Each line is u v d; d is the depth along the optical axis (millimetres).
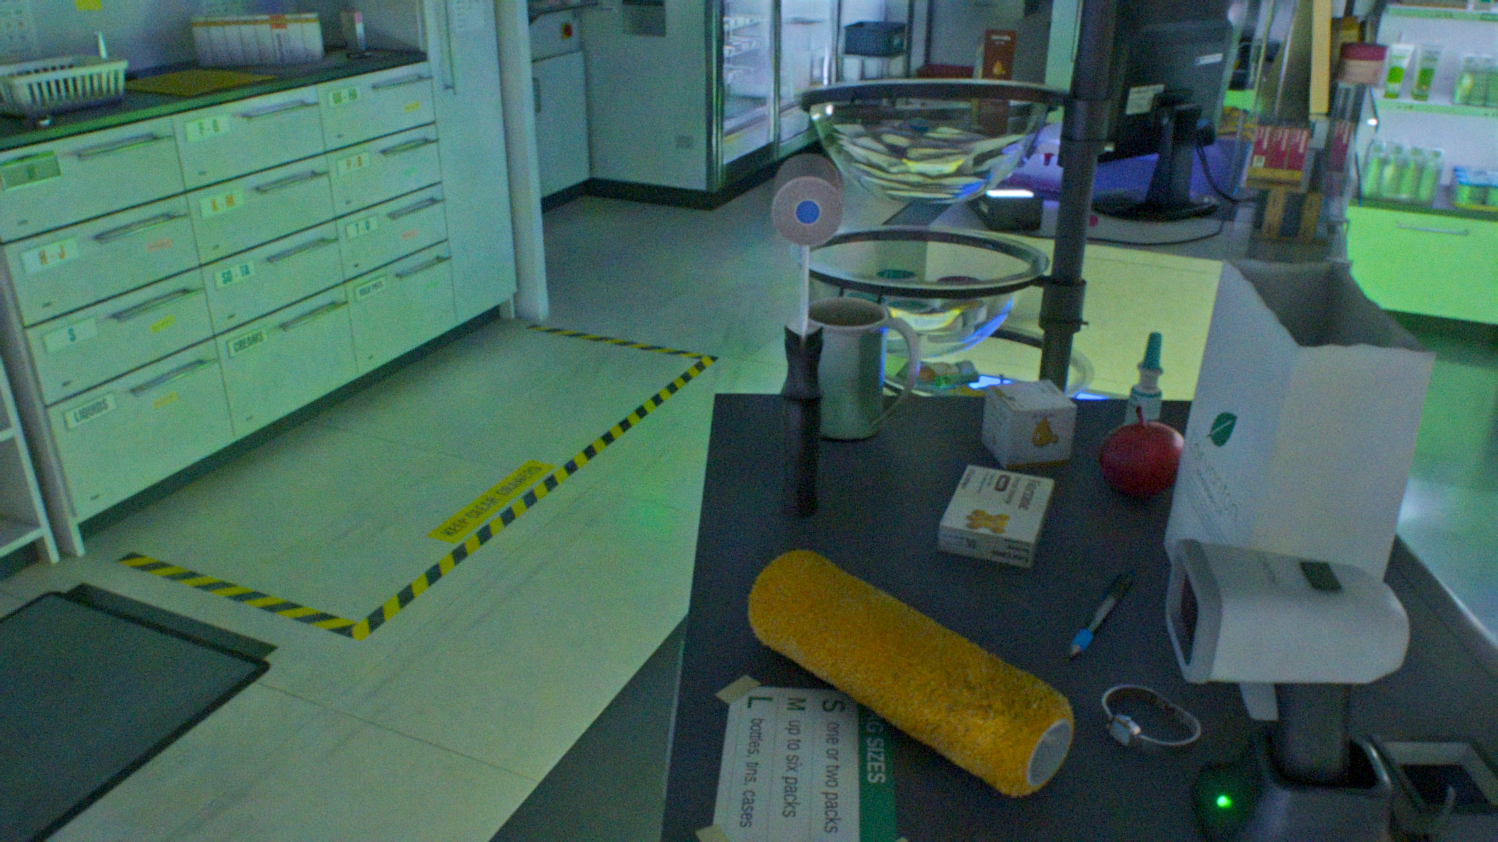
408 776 2126
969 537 931
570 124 5599
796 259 4971
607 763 2163
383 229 3537
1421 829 670
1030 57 7186
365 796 2078
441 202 3703
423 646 2483
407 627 2544
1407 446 711
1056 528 979
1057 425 1064
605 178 5837
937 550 946
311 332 3339
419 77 3548
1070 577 911
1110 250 1717
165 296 2860
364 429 3438
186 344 2945
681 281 4694
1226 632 574
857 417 1110
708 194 5626
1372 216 4124
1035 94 1330
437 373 3823
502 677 2390
